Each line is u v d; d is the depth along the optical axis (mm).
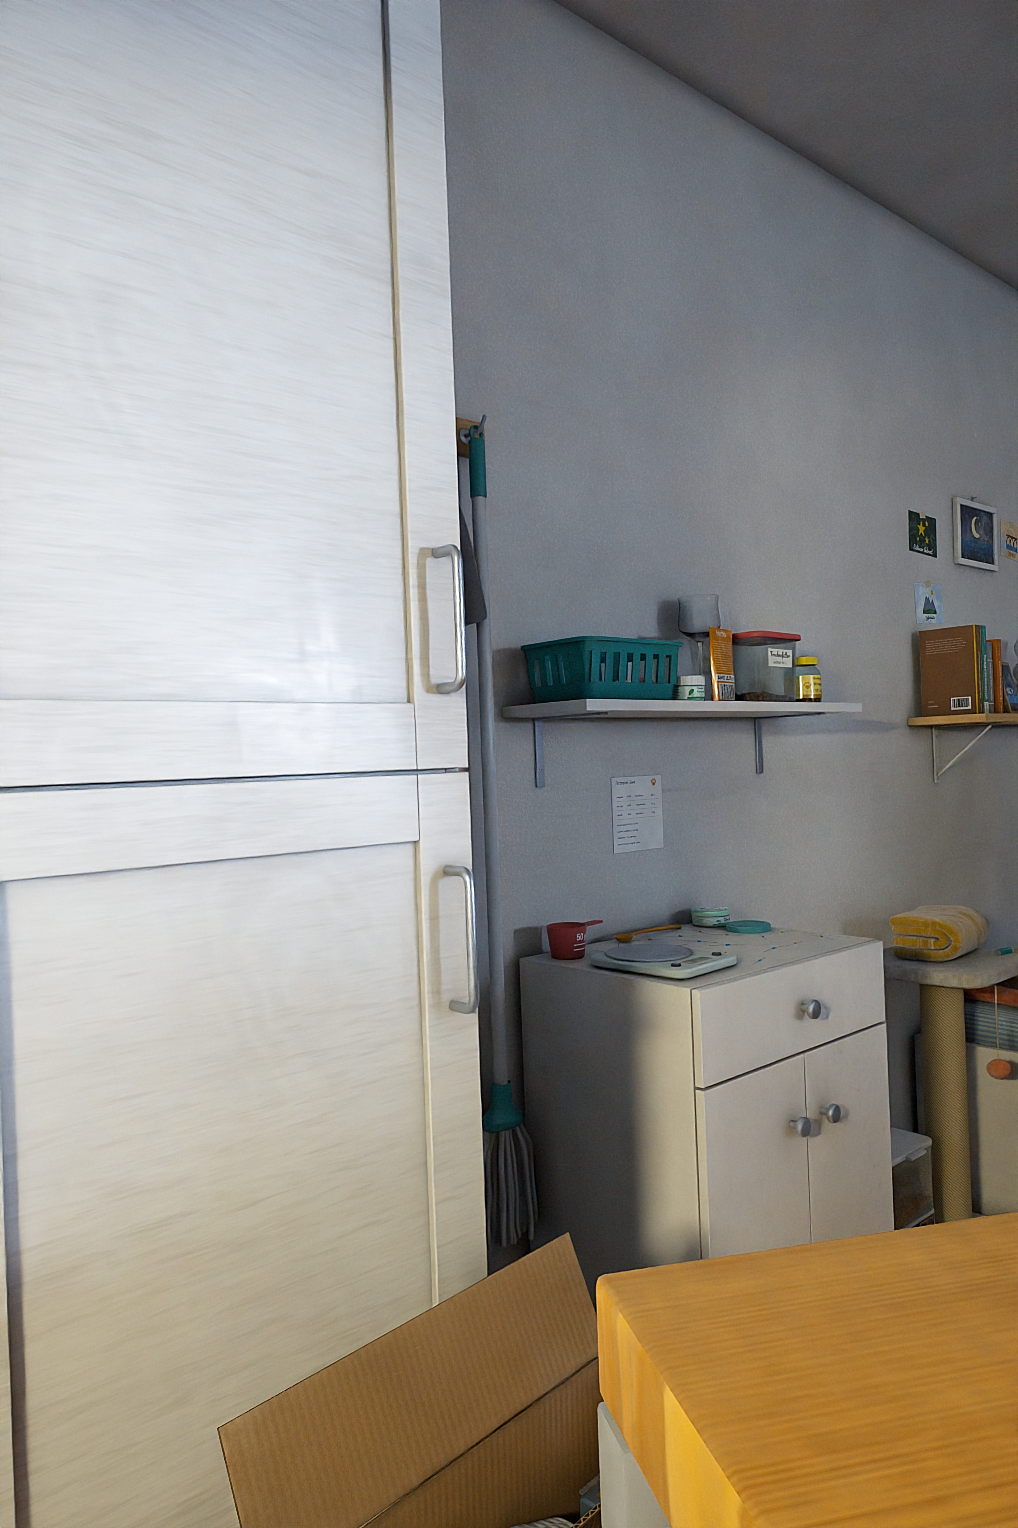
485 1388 900
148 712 797
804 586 2353
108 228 795
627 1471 270
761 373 2265
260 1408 771
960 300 2899
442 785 982
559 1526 908
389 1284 937
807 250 2397
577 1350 981
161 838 801
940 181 2522
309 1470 775
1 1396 717
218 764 834
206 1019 830
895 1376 238
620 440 1960
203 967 829
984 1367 240
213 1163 831
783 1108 1571
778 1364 244
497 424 1758
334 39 934
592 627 1897
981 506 2914
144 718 795
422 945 965
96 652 780
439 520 988
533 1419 925
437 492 987
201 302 843
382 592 952
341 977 913
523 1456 915
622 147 1985
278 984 873
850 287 2517
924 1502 198
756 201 2269
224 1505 829
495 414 1756
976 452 2939
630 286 1990
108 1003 779
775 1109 1558
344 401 931
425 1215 965
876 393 2584
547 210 1849
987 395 2995
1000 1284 276
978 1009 2520
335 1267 901
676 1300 274
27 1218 738
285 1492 757
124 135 805
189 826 816
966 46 2038
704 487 2123
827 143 2346
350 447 933
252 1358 848
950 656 2588
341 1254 906
